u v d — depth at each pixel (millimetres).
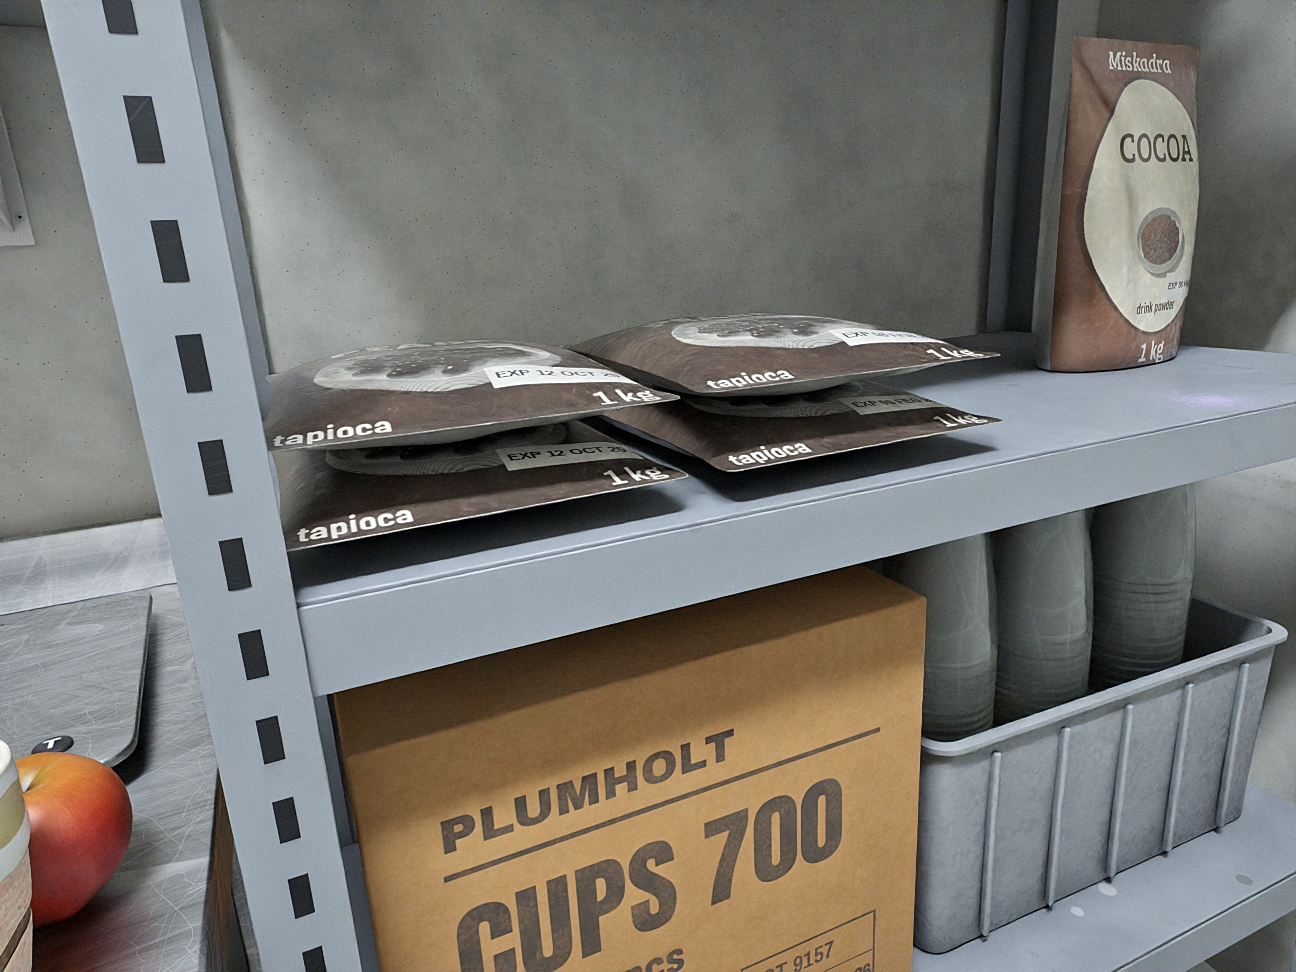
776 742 506
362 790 402
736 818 507
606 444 431
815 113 882
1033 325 1085
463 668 473
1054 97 1011
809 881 547
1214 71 903
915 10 904
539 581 368
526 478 390
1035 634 698
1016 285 1026
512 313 797
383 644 345
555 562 369
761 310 911
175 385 290
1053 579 687
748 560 413
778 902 539
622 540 384
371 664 345
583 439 434
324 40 682
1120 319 709
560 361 428
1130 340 718
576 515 416
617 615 389
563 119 775
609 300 835
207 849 382
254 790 334
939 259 996
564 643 496
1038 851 687
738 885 521
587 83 777
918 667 543
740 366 431
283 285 710
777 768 512
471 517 359
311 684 337
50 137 624
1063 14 988
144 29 264
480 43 731
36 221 632
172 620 632
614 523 401
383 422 353
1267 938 1005
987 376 736
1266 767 971
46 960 326
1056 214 702
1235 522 957
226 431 300
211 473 301
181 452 296
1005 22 941
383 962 428
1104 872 734
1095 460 504
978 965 662
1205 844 777
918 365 443
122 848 346
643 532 388
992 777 634
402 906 425
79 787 334
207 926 339
